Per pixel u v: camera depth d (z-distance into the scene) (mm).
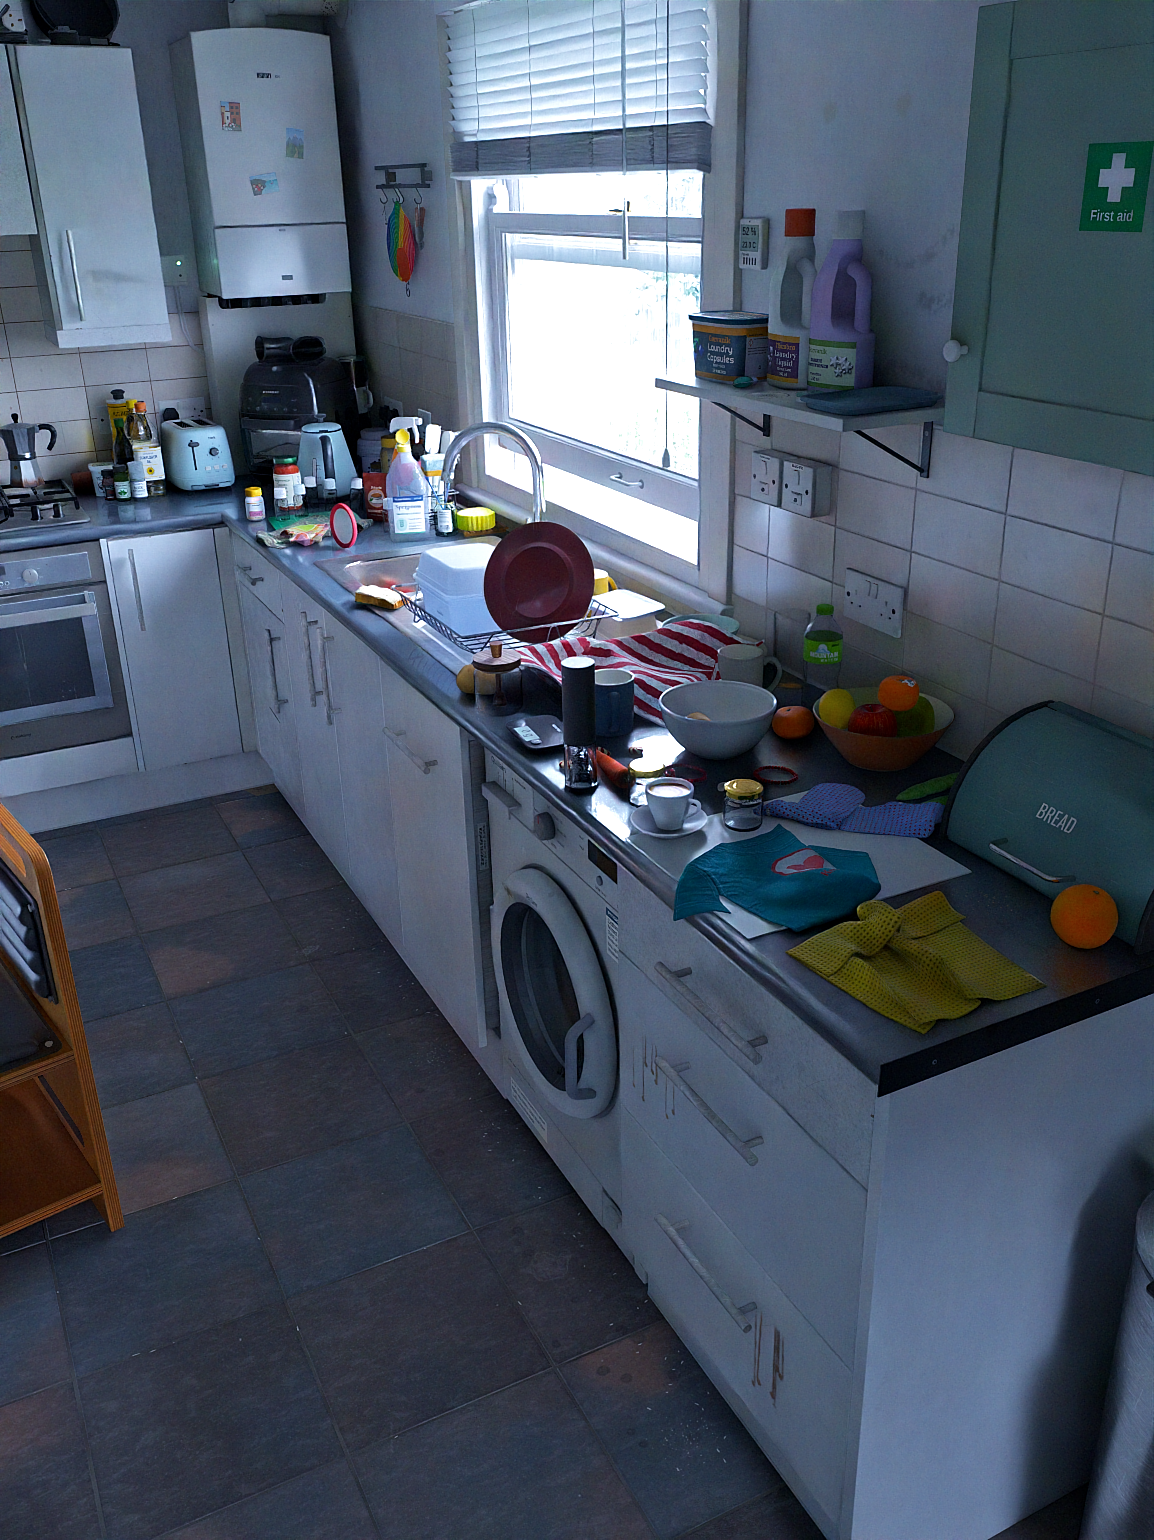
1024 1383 1773
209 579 3937
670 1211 2022
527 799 2320
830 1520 1865
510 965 2504
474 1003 2695
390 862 3051
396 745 2685
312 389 3983
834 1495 1732
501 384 3549
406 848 2910
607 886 2089
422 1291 2323
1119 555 1770
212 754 4132
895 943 1577
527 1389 2131
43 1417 2102
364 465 4084
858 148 2074
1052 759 1758
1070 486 1821
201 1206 2529
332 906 3571
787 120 2214
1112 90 1444
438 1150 2661
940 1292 1606
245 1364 2188
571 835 2177
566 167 2857
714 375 2262
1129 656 1789
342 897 3615
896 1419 1660
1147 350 1470
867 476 2204
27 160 3620
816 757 2146
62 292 3749
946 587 2085
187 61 3770
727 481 2559
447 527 3517
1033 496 1885
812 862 1788
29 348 4048
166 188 4073
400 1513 1937
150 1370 2181
